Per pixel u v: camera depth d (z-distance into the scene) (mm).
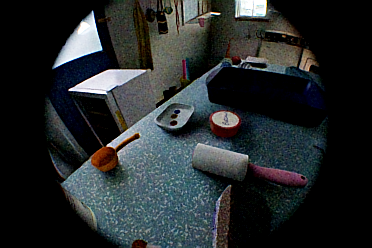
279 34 2144
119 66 1415
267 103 368
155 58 1829
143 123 404
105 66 1278
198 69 3059
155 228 186
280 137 321
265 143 310
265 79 546
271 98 350
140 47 1464
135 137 317
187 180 251
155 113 445
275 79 526
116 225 188
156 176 261
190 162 283
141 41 1415
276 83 531
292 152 280
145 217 200
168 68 2139
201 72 3244
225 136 331
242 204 173
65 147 1124
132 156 304
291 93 502
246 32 2624
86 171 272
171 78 2288
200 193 229
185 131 363
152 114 441
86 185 245
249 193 190
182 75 2556
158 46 1801
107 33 1170
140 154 308
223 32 2878
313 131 326
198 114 425
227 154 233
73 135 1186
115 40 1256
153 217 200
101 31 1111
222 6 2543
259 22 2370
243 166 214
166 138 346
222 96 426
